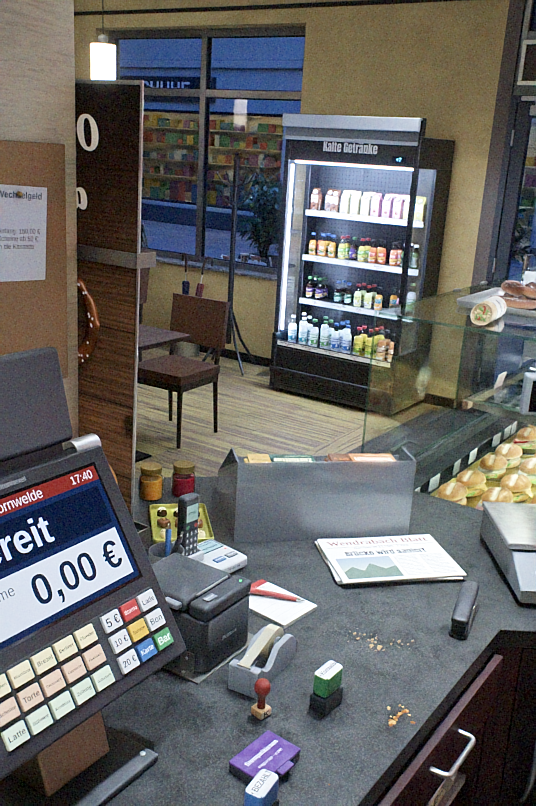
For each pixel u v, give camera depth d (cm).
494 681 166.3
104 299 180.7
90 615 119.6
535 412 199.4
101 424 188.7
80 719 112.9
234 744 132.0
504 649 171.0
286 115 594.2
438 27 585.3
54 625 114.9
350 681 149.3
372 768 128.8
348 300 638.8
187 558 161.7
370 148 571.5
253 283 716.3
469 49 576.7
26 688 108.2
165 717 137.1
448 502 229.4
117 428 186.1
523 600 177.2
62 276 175.0
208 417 582.3
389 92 614.3
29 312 169.8
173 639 129.0
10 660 108.5
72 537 121.8
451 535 209.5
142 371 518.8
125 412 183.8
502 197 584.4
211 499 221.6
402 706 143.5
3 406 117.9
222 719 137.5
